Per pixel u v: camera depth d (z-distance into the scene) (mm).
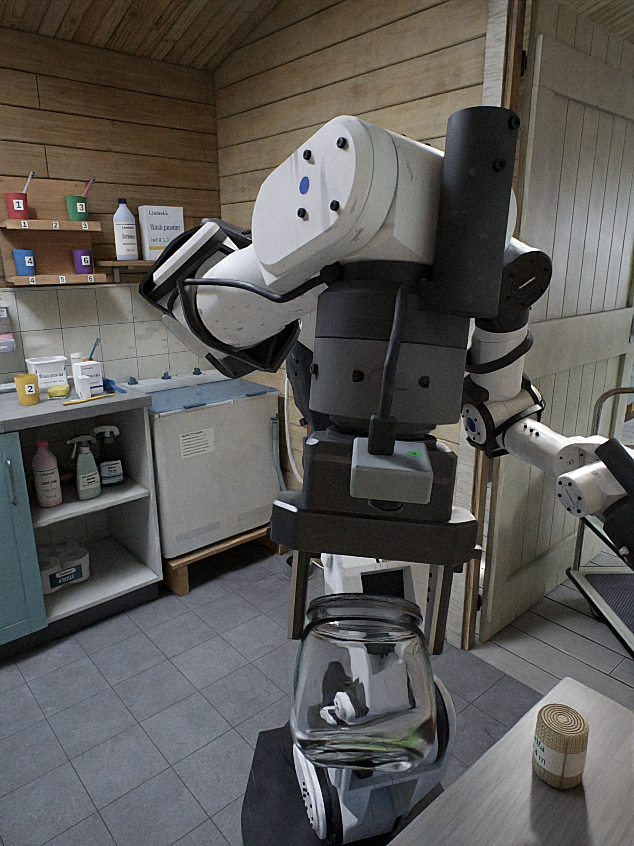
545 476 2119
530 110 1588
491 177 274
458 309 281
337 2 1931
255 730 1694
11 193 2019
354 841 1198
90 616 2176
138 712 1763
